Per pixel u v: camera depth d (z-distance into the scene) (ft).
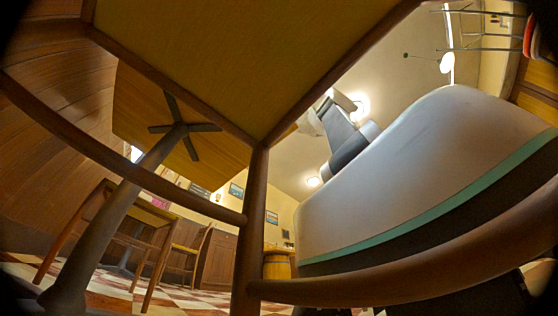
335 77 0.545
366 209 0.530
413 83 6.823
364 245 0.469
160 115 1.585
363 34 0.437
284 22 0.428
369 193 0.546
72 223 0.784
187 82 0.580
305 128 2.762
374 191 0.527
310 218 0.850
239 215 0.472
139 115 1.543
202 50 0.486
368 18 0.388
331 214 0.706
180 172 2.438
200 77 0.570
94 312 0.359
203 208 0.393
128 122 1.596
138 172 0.292
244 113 0.723
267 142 0.811
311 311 0.676
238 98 0.661
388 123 9.193
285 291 0.228
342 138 1.211
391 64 6.249
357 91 7.685
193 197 0.383
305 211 0.928
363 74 6.901
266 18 0.416
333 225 0.662
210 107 0.673
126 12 0.302
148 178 0.308
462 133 0.269
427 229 0.302
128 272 2.599
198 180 2.611
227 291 4.881
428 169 0.350
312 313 0.668
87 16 0.231
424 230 0.309
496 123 0.187
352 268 0.475
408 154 0.434
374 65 6.447
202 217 7.220
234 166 2.328
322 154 11.528
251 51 0.508
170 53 0.472
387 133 0.550
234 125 0.751
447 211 0.262
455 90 0.329
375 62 6.318
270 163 12.224
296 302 0.202
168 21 0.376
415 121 0.433
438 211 0.285
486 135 0.206
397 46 5.475
